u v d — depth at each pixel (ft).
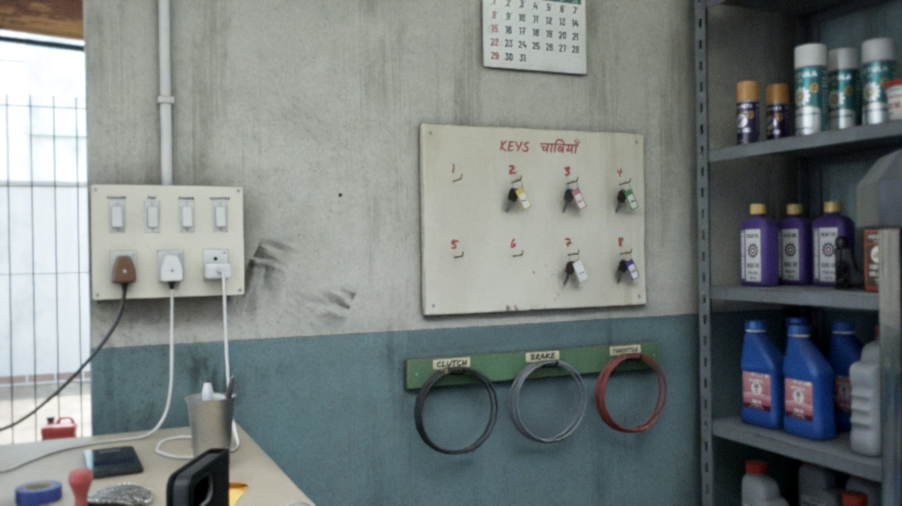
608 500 6.458
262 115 5.407
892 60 5.759
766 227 6.321
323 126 5.568
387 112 5.748
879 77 5.763
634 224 6.492
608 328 6.464
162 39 5.099
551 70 6.234
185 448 4.550
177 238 5.032
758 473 6.412
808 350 5.998
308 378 5.522
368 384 5.687
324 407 5.564
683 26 6.761
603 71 6.453
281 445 5.449
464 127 5.915
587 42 6.396
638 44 6.585
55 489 3.611
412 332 5.816
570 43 6.301
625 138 6.462
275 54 5.442
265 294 5.411
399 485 5.774
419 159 5.842
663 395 6.670
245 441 4.694
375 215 5.711
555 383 6.273
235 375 5.333
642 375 6.589
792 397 6.073
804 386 5.968
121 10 5.070
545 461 6.236
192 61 5.234
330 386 5.581
